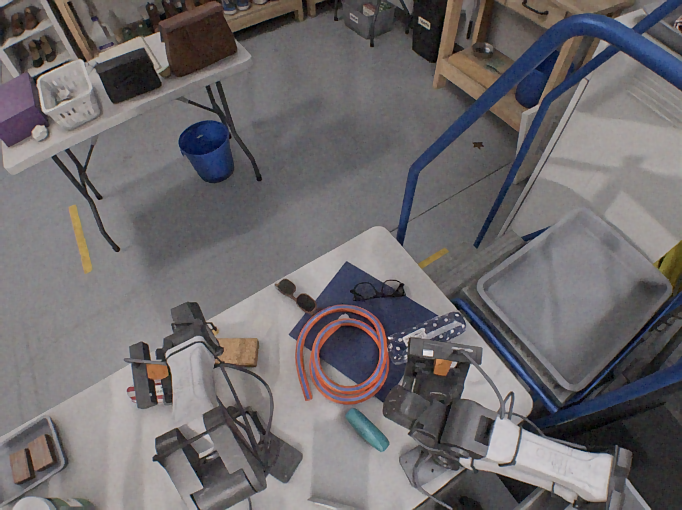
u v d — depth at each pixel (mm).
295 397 857
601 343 872
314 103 2540
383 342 863
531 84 1957
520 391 840
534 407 1492
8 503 723
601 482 470
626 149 926
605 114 932
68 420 838
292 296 952
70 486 760
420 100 2516
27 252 1999
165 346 611
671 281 1638
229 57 1587
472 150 2256
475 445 520
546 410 1483
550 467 493
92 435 820
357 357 896
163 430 826
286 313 965
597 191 1065
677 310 1200
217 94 2642
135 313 1784
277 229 2009
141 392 679
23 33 2263
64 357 1675
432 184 2129
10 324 1770
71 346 1704
